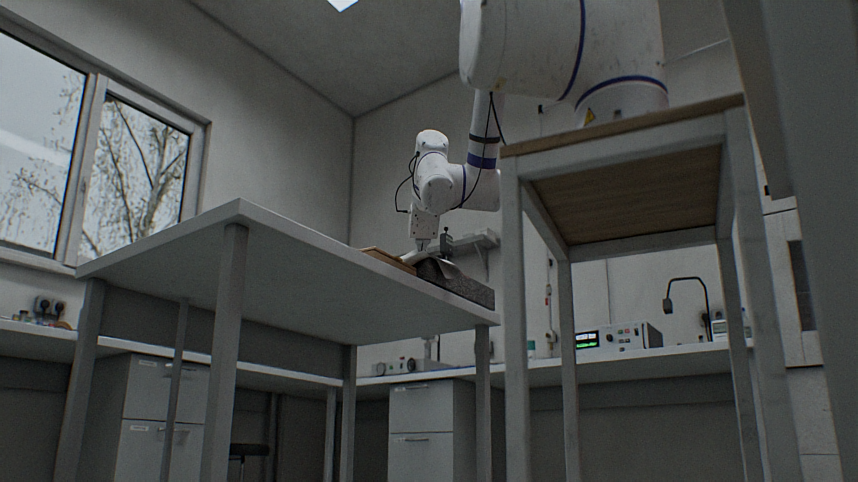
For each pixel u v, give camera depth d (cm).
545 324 382.5
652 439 327.3
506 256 77.6
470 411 343.5
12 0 310.6
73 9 337.1
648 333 293.5
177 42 393.5
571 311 109.7
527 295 395.1
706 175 85.3
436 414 334.5
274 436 416.9
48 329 238.0
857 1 62.7
